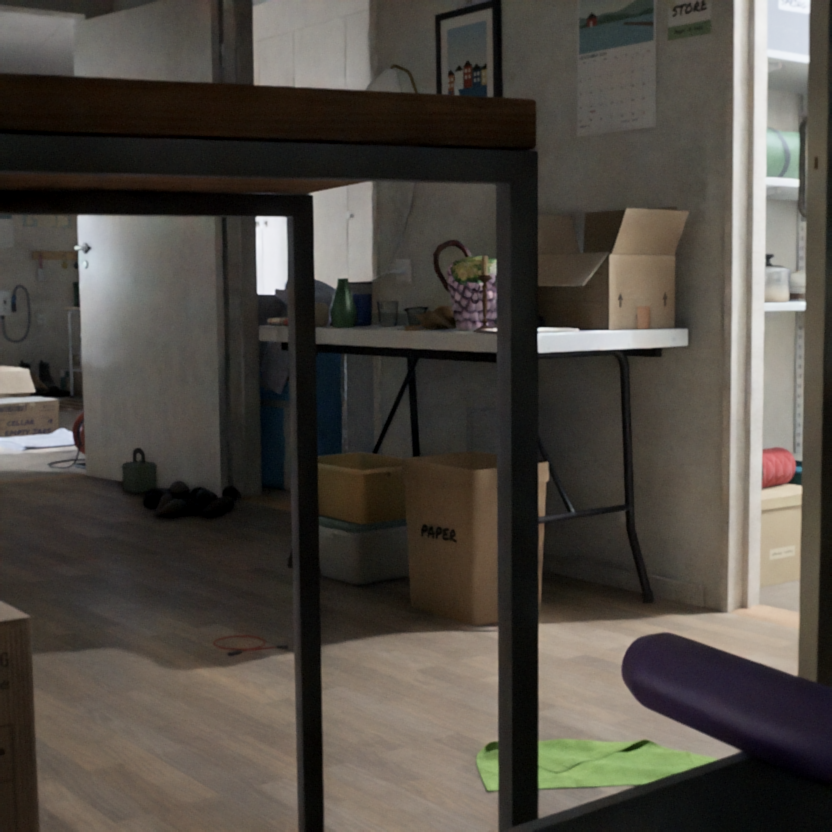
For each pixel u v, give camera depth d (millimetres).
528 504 985
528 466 982
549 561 4098
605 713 2739
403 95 921
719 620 3488
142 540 4673
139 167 853
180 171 863
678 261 3638
